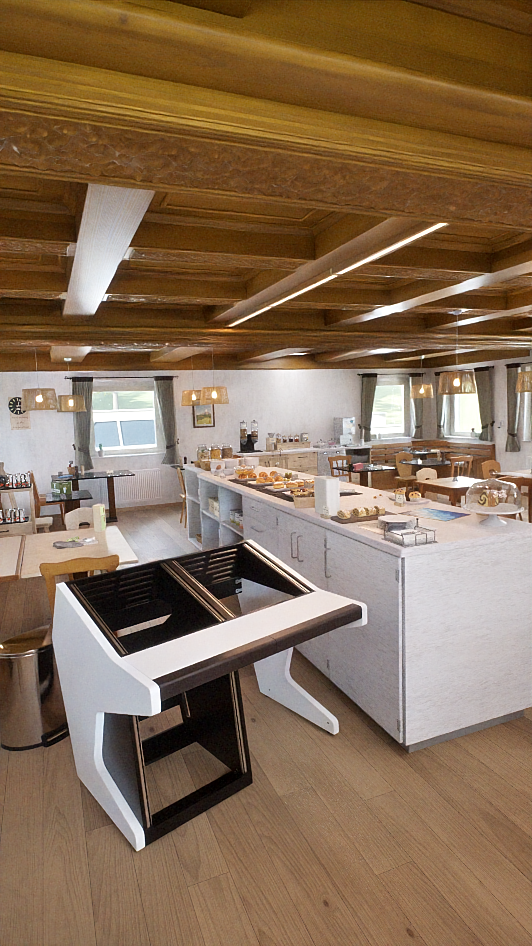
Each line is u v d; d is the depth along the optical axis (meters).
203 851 2.125
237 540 5.232
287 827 2.231
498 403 10.007
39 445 8.916
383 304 5.676
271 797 2.406
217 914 1.858
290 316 6.856
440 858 2.053
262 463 9.738
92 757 2.384
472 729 2.819
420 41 1.634
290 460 9.941
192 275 4.878
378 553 2.648
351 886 1.947
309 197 2.152
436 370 11.500
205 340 6.665
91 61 1.418
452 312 6.291
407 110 1.711
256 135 1.661
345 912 1.848
